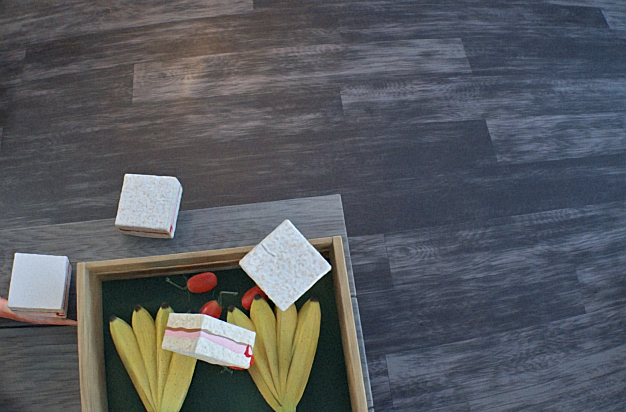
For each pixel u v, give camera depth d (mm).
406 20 1854
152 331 629
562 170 1656
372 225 1543
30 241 716
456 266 1509
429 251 1522
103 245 723
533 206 1599
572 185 1637
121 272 674
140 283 695
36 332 666
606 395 1374
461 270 1505
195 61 1730
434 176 1616
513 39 1860
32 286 634
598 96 1791
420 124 1685
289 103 1685
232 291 700
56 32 1758
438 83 1753
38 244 715
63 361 654
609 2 2004
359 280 1478
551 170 1653
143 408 631
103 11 1803
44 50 1725
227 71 1720
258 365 625
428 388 1370
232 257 670
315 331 646
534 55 1838
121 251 721
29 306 620
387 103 1708
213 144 1613
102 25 1777
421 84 1746
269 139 1631
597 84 1813
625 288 1508
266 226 750
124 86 1679
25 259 648
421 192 1593
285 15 1828
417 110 1705
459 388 1373
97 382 607
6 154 1558
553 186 1631
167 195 711
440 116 1702
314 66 1747
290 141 1632
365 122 1675
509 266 1518
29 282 635
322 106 1688
